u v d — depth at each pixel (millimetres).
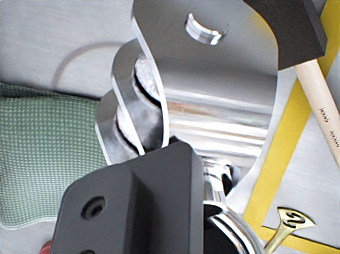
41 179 392
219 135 108
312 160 313
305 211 346
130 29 292
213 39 118
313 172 320
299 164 319
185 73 109
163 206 95
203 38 118
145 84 127
